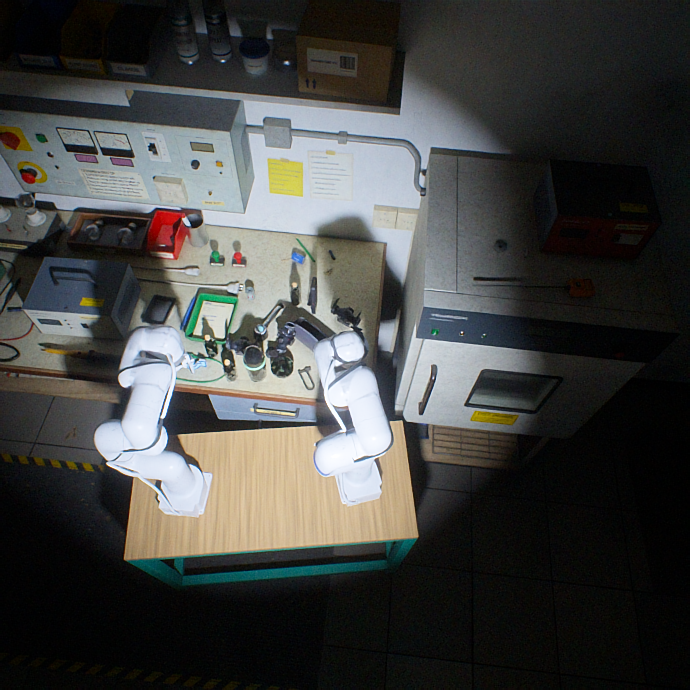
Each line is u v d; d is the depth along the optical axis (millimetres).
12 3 1384
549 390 1703
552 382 1685
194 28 1468
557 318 1372
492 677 2129
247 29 1455
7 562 2289
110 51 1349
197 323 1866
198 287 1957
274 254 2044
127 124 1549
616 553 2379
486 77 1496
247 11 1415
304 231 2098
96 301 1731
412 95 1566
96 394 2456
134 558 1630
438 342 1514
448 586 2292
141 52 1415
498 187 1605
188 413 2657
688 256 1991
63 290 1749
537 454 2204
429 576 2310
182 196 1726
